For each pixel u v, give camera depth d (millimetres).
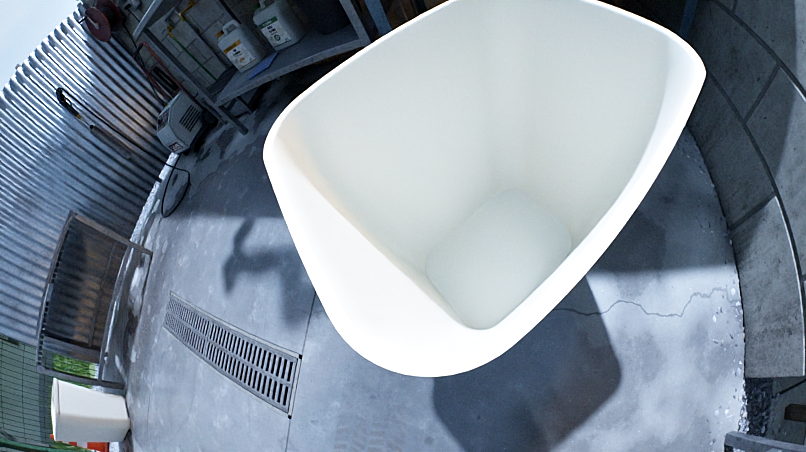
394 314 199
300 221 177
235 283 855
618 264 474
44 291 704
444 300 542
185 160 1691
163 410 703
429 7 1113
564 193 472
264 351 691
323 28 907
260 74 1016
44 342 615
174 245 1178
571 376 415
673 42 131
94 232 1173
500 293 534
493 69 364
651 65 173
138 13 992
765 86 163
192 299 917
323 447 501
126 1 833
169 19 1114
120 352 1022
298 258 799
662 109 181
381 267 286
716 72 316
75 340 872
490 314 522
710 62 327
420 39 276
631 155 261
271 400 604
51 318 723
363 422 511
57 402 368
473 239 612
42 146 705
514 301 516
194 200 1289
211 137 1633
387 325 166
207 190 1265
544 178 504
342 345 622
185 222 1226
